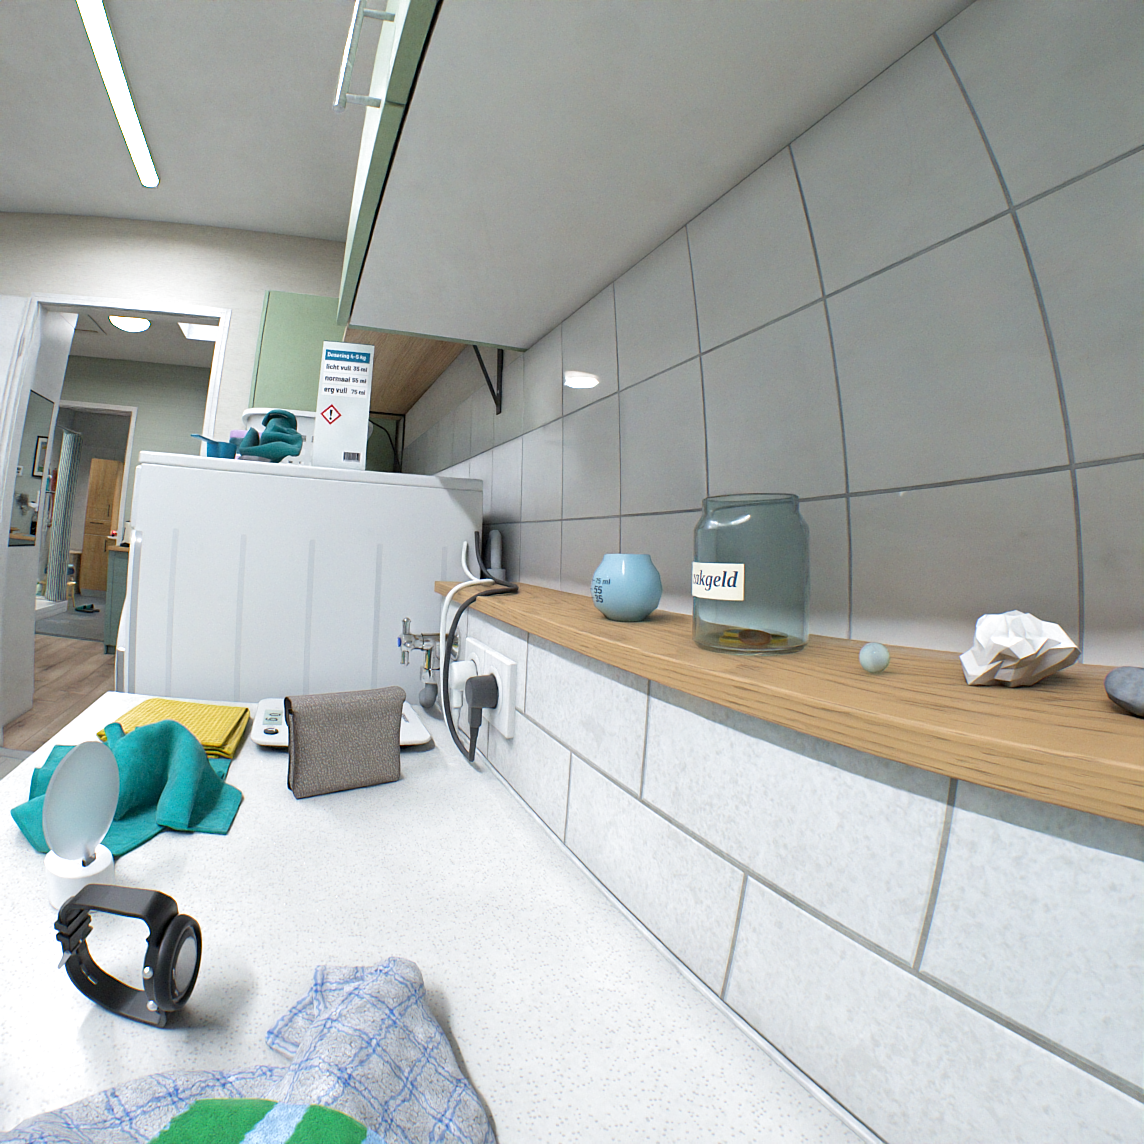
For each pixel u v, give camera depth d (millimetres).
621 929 268
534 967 237
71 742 470
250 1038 168
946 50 231
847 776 173
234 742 539
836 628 312
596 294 703
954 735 128
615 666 340
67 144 1717
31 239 2128
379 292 729
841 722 173
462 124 405
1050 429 191
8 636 2138
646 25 292
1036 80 179
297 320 2154
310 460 1504
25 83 1370
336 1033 148
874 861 148
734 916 205
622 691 345
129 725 516
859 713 166
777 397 393
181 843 336
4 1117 89
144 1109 104
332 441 890
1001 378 219
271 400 2069
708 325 481
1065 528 179
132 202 2159
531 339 882
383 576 853
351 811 432
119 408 4416
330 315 2197
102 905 176
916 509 268
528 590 723
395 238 589
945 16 223
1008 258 213
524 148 430
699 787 256
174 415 4560
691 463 491
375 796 467
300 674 787
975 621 219
